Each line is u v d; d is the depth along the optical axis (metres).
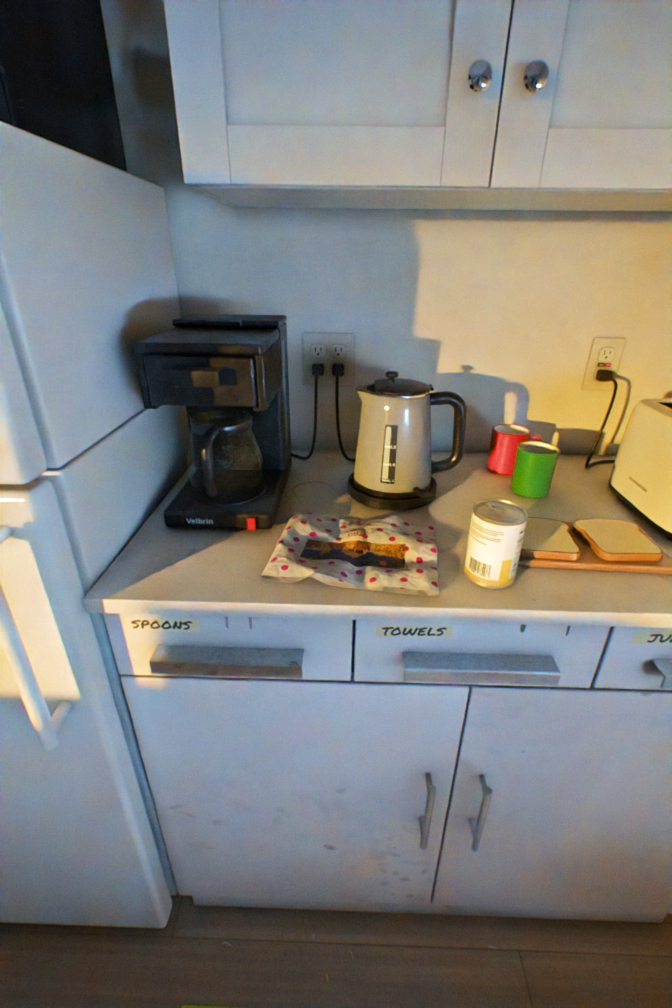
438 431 1.175
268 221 0.983
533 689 0.736
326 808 0.884
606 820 0.879
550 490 0.998
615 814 0.870
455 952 1.024
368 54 0.639
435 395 0.887
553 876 0.967
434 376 1.116
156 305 0.897
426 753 0.808
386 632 0.691
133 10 0.844
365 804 0.876
